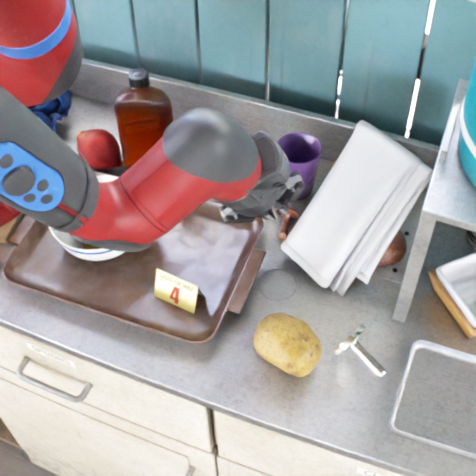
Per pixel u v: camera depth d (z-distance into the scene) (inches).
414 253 35.11
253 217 40.63
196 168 29.49
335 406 36.63
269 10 44.92
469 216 31.80
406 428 35.49
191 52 49.35
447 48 40.99
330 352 38.78
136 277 42.13
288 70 47.23
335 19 42.70
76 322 40.27
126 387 40.22
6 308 40.92
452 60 41.47
